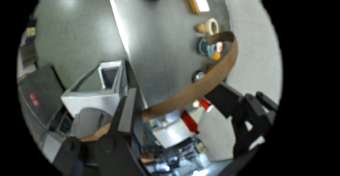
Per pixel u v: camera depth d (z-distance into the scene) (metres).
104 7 0.698
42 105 0.277
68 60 0.798
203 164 2.232
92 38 0.830
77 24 0.656
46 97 0.400
